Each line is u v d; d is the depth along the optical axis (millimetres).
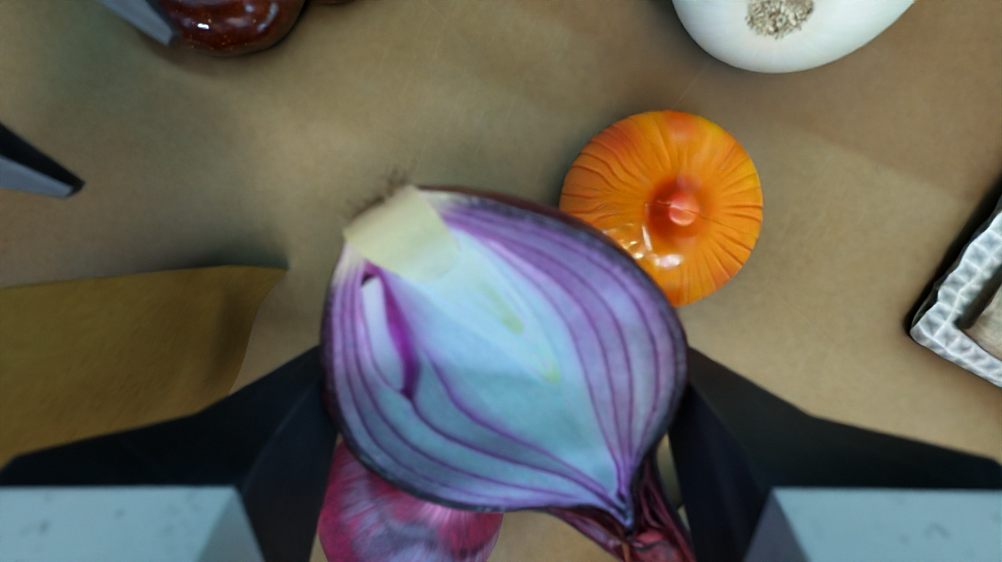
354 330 101
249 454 84
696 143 185
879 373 239
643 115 196
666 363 105
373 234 91
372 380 107
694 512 105
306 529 103
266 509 86
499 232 91
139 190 251
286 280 252
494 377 107
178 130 247
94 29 244
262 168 246
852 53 226
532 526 257
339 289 97
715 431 95
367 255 93
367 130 242
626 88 233
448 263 94
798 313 239
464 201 88
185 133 247
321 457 111
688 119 192
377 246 92
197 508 73
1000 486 79
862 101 227
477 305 98
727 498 90
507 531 258
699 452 102
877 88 226
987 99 224
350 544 189
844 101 228
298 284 251
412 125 240
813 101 229
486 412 112
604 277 95
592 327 101
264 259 251
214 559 71
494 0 232
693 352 121
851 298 236
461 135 239
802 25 168
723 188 182
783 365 242
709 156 183
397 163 242
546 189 239
